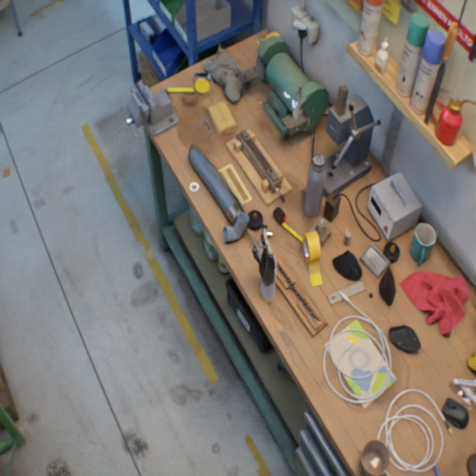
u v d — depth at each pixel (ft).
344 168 7.067
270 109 7.636
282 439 7.821
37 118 11.792
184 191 7.090
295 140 7.455
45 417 8.543
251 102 7.809
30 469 8.121
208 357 9.088
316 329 6.004
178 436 8.434
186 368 8.991
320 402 5.674
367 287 6.344
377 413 5.606
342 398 5.678
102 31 13.243
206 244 9.120
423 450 5.400
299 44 8.047
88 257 10.031
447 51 4.996
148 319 9.424
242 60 8.254
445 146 5.477
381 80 5.875
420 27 5.203
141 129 11.589
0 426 8.301
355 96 6.451
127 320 9.412
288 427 8.506
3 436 8.364
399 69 5.694
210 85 7.775
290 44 8.269
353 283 6.371
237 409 8.653
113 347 9.163
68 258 10.019
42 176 10.978
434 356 5.910
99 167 11.082
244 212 6.515
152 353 9.117
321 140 7.458
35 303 9.556
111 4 13.794
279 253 6.572
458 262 6.506
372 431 5.512
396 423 5.548
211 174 6.919
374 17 5.778
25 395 8.716
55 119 11.766
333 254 6.565
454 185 6.177
